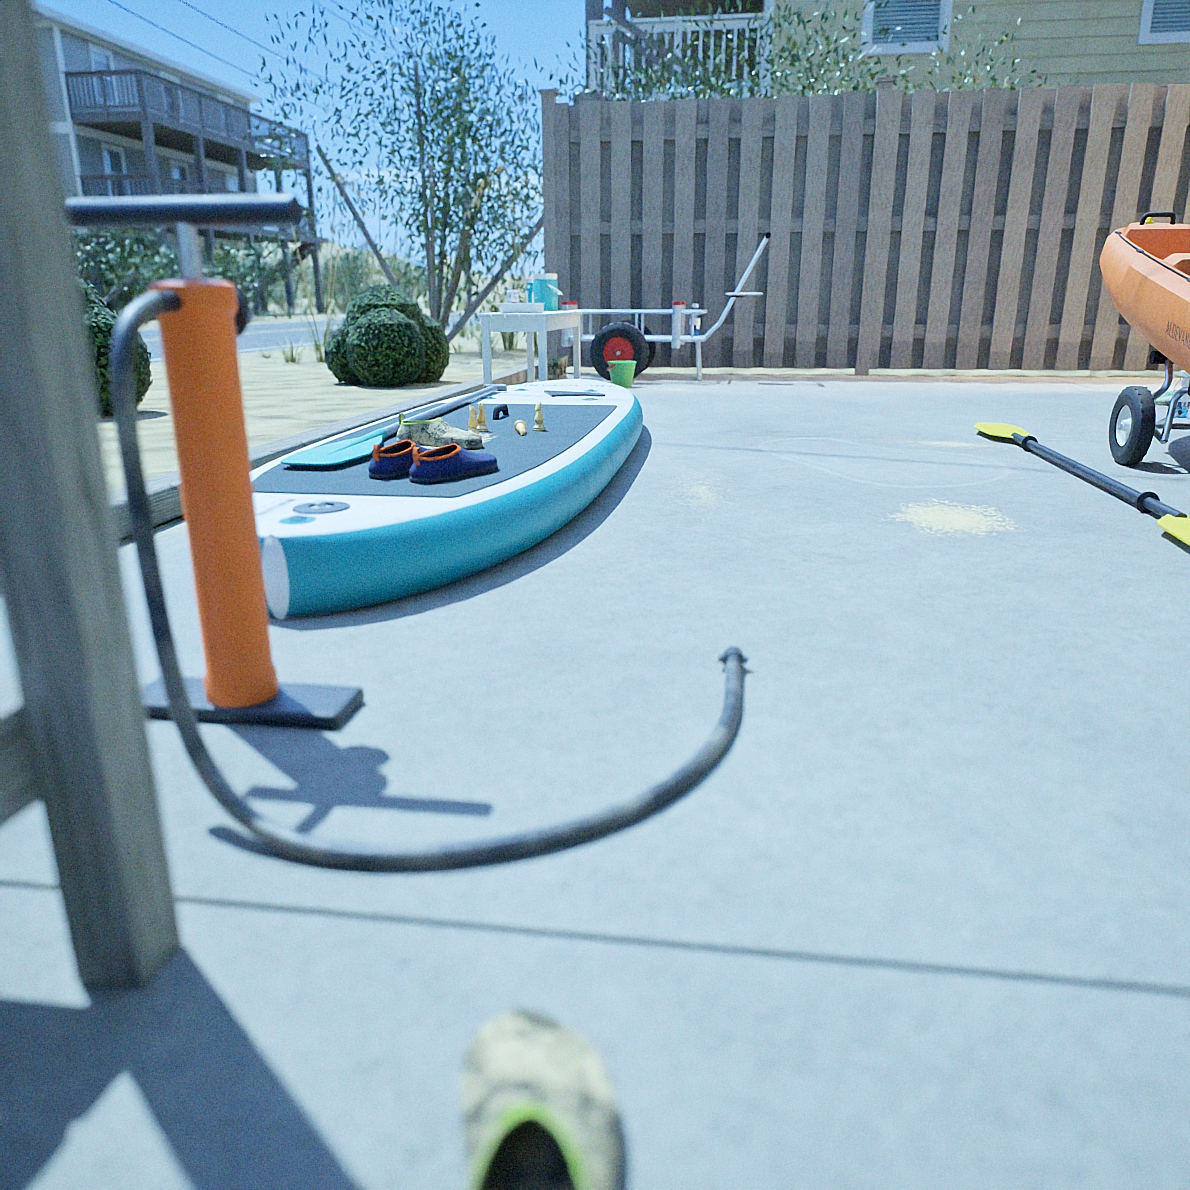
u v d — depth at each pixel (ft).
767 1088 2.124
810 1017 2.333
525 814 3.258
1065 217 20.424
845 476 9.437
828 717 4.005
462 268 28.685
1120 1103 2.082
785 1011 2.353
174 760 3.648
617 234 21.795
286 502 5.878
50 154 1.985
